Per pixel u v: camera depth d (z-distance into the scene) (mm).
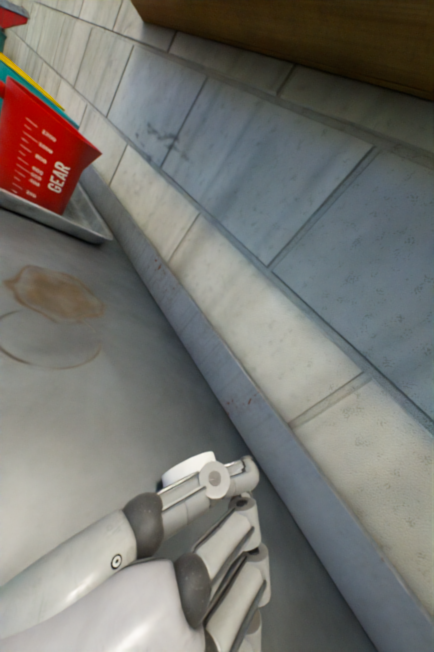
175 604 59
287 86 335
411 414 238
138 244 514
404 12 198
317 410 292
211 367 372
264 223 347
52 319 249
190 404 306
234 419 341
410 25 201
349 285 274
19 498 135
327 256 291
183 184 459
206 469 100
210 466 102
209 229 413
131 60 605
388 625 224
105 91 687
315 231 301
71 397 201
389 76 247
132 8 615
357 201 274
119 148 622
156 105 528
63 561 61
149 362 311
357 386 268
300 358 305
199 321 392
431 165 238
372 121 268
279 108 341
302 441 298
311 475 273
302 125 319
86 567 61
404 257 245
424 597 223
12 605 53
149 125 542
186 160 458
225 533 86
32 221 364
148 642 52
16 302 233
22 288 251
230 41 392
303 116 319
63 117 426
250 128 370
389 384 250
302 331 305
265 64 359
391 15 206
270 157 346
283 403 316
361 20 226
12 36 1578
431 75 218
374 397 255
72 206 519
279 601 197
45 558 63
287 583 215
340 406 274
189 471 178
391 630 223
